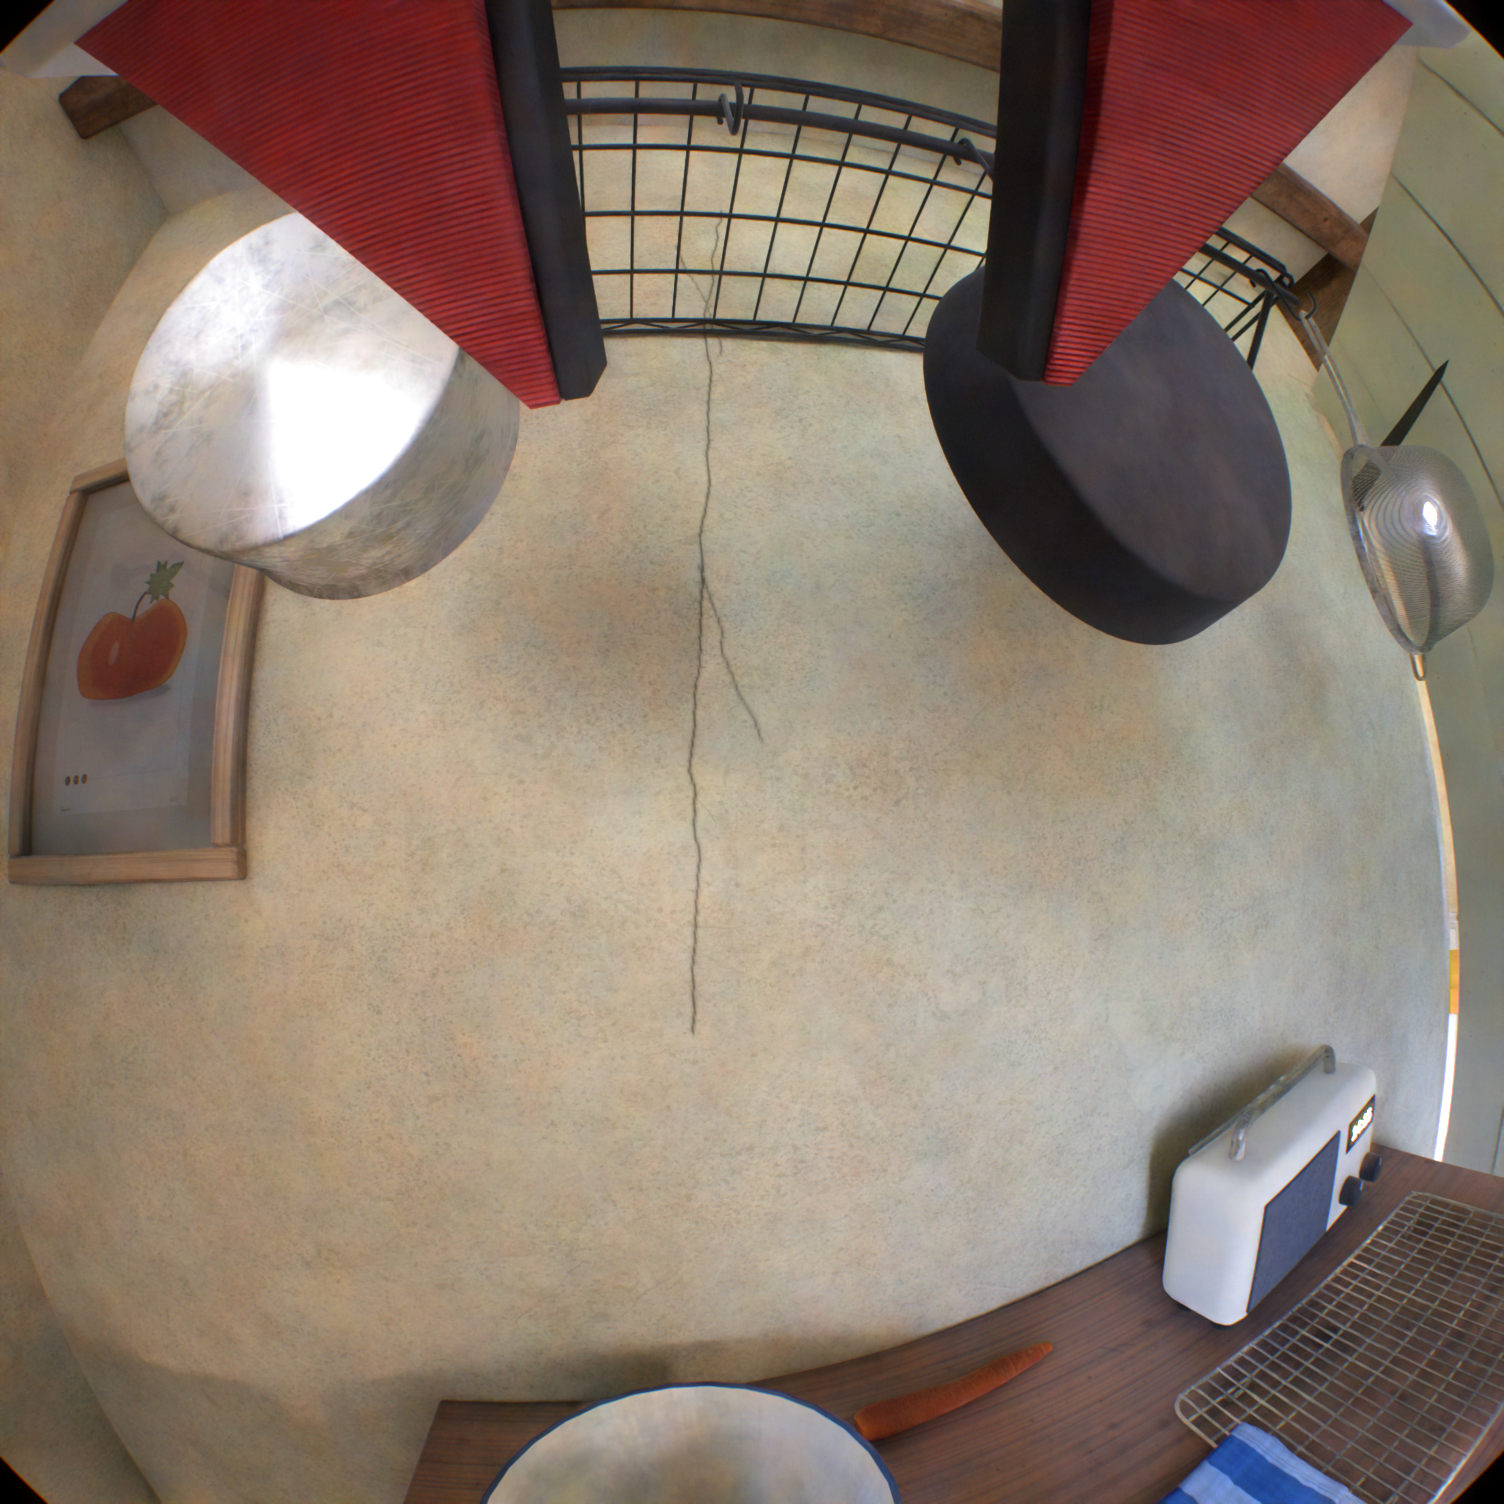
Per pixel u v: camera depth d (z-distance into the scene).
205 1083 0.308
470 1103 0.348
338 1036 0.339
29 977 0.281
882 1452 0.238
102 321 0.388
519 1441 0.250
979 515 0.224
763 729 0.429
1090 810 0.463
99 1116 0.275
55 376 0.343
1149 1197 0.409
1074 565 0.211
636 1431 0.244
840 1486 0.196
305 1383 0.260
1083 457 0.187
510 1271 0.325
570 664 0.415
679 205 0.530
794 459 0.477
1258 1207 0.257
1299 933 0.489
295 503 0.132
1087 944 0.441
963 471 0.219
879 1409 0.263
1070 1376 0.266
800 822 0.421
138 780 0.332
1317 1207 0.271
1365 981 0.501
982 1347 0.324
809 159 0.316
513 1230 0.333
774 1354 0.339
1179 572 0.195
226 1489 0.188
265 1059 0.324
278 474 0.130
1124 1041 0.432
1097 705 0.483
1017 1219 0.389
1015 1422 0.239
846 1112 0.388
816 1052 0.393
